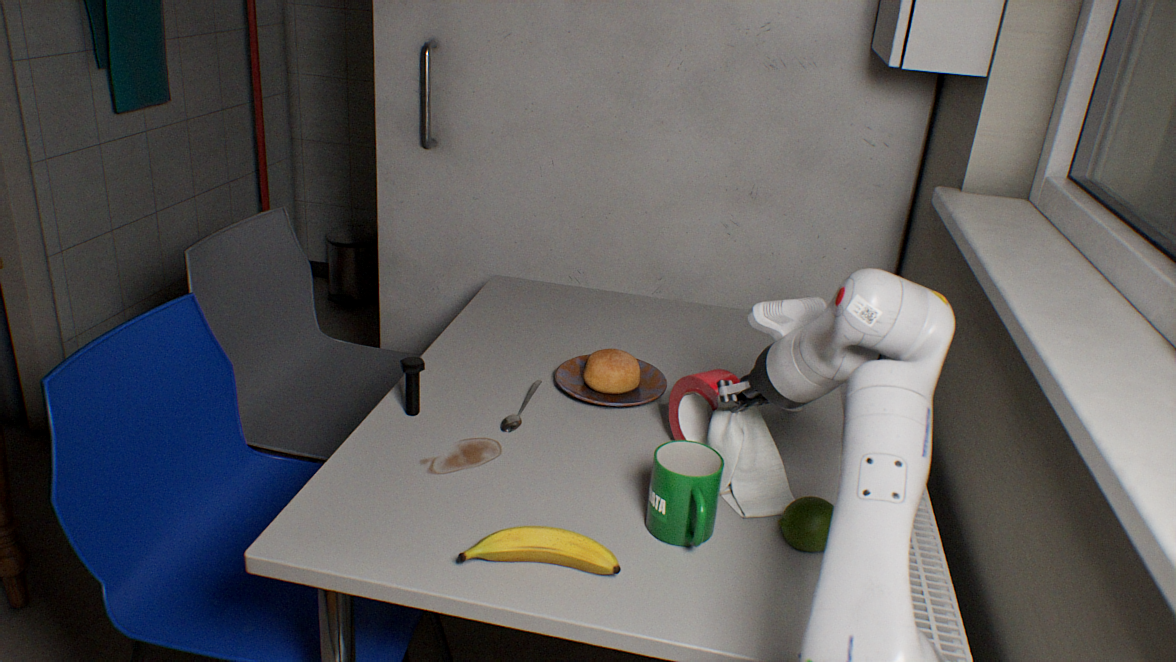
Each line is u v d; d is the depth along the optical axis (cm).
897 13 132.2
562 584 94.4
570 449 119.4
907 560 64.0
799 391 91.9
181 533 139.7
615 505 108.3
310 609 128.6
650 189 182.0
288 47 335.7
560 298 168.8
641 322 160.9
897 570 63.3
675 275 187.9
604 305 167.1
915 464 69.4
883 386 73.1
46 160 230.0
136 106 245.0
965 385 118.5
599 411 129.5
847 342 79.7
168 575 132.4
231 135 309.3
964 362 120.7
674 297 189.8
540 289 172.4
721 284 186.5
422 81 183.4
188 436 145.4
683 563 99.0
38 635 180.7
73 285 245.8
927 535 109.2
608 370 131.2
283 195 349.8
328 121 343.6
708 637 88.7
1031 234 117.6
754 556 101.0
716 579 96.9
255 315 184.8
